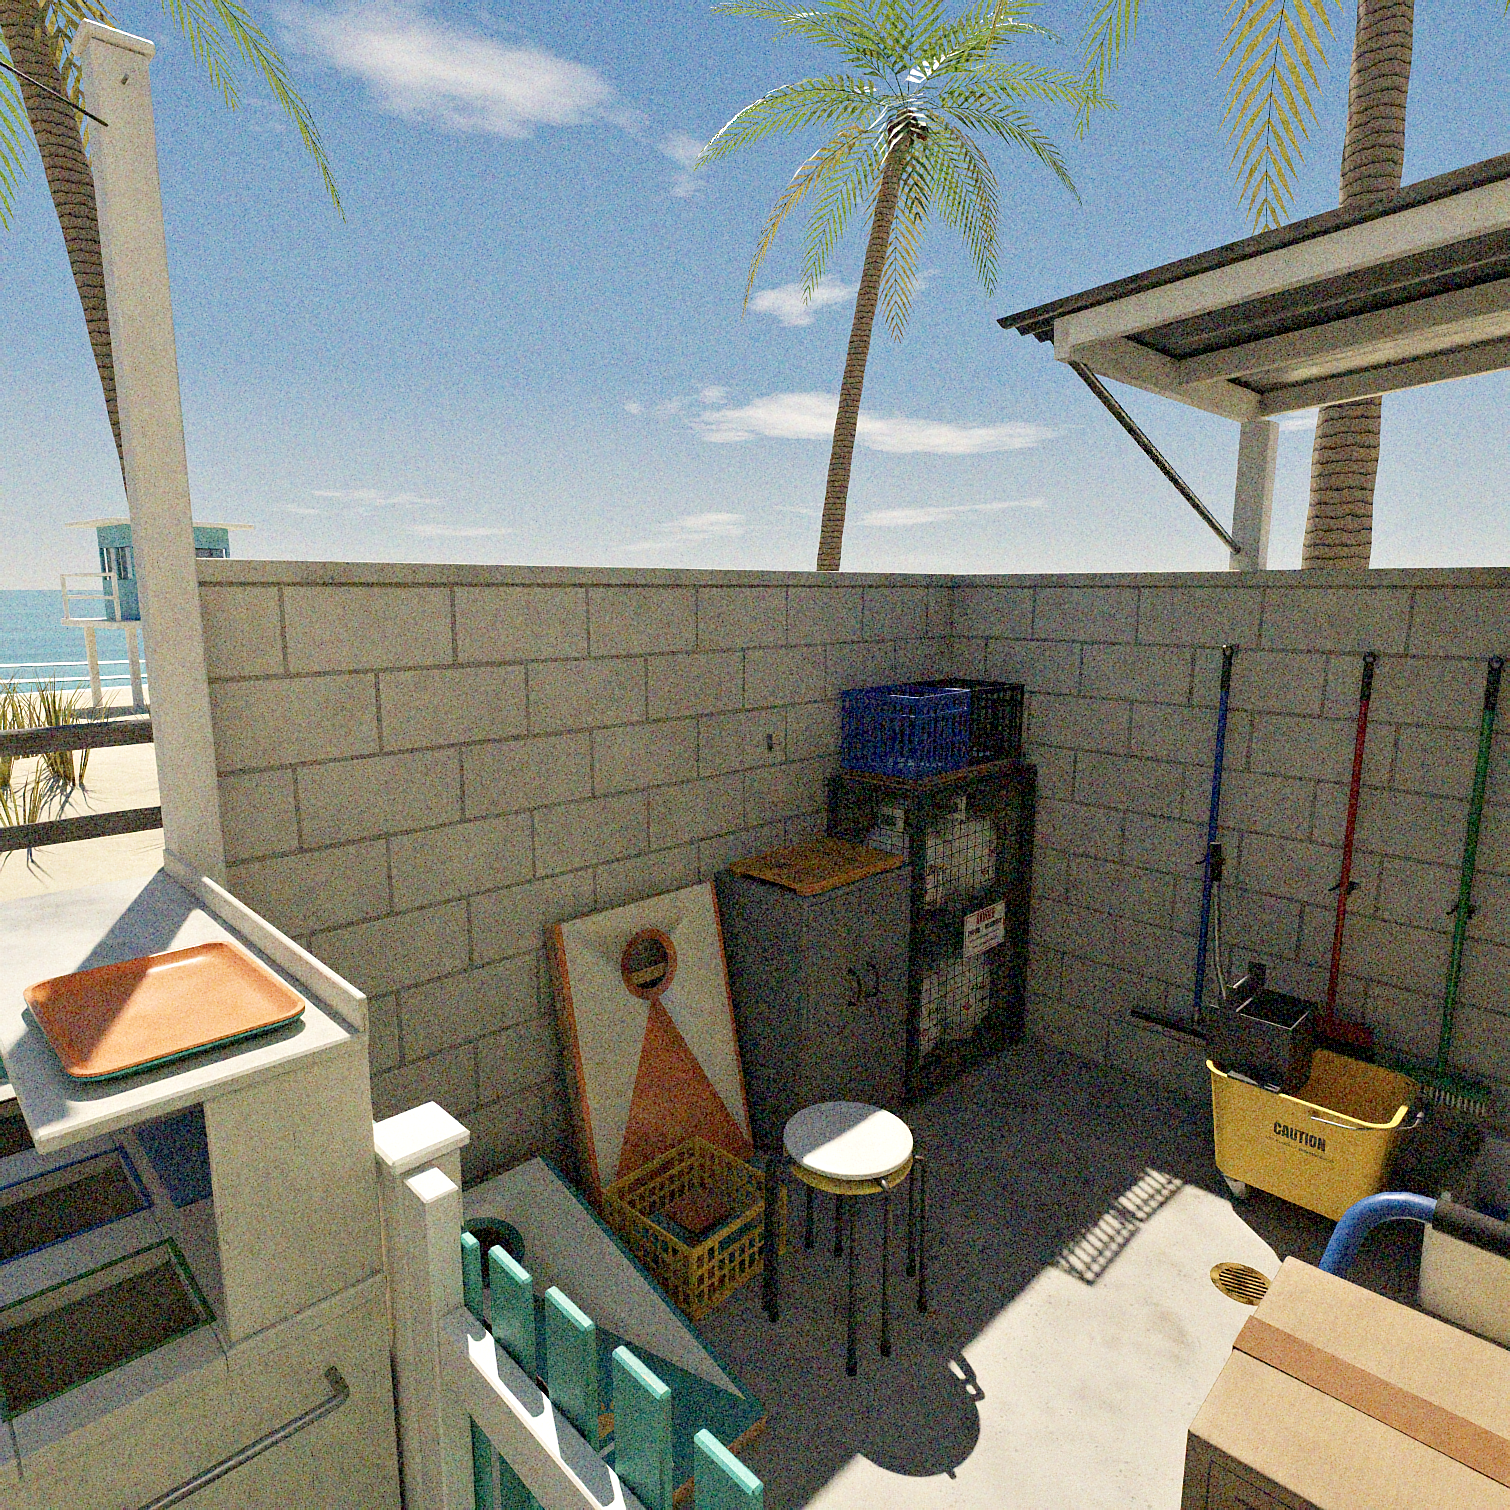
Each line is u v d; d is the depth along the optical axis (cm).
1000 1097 341.8
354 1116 123.2
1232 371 251.8
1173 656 327.5
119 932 156.9
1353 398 288.9
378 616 223.7
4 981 137.4
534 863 262.6
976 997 369.4
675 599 285.9
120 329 175.0
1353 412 490.4
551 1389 109.6
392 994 238.0
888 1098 325.7
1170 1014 343.1
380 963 234.5
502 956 258.9
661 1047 283.3
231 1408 116.7
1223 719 312.3
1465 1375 78.2
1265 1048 271.3
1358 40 494.5
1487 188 162.6
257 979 134.0
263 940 147.2
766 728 320.4
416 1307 124.9
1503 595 261.3
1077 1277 252.4
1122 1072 359.5
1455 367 269.9
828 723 342.7
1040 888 375.2
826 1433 205.7
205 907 169.2
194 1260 130.4
